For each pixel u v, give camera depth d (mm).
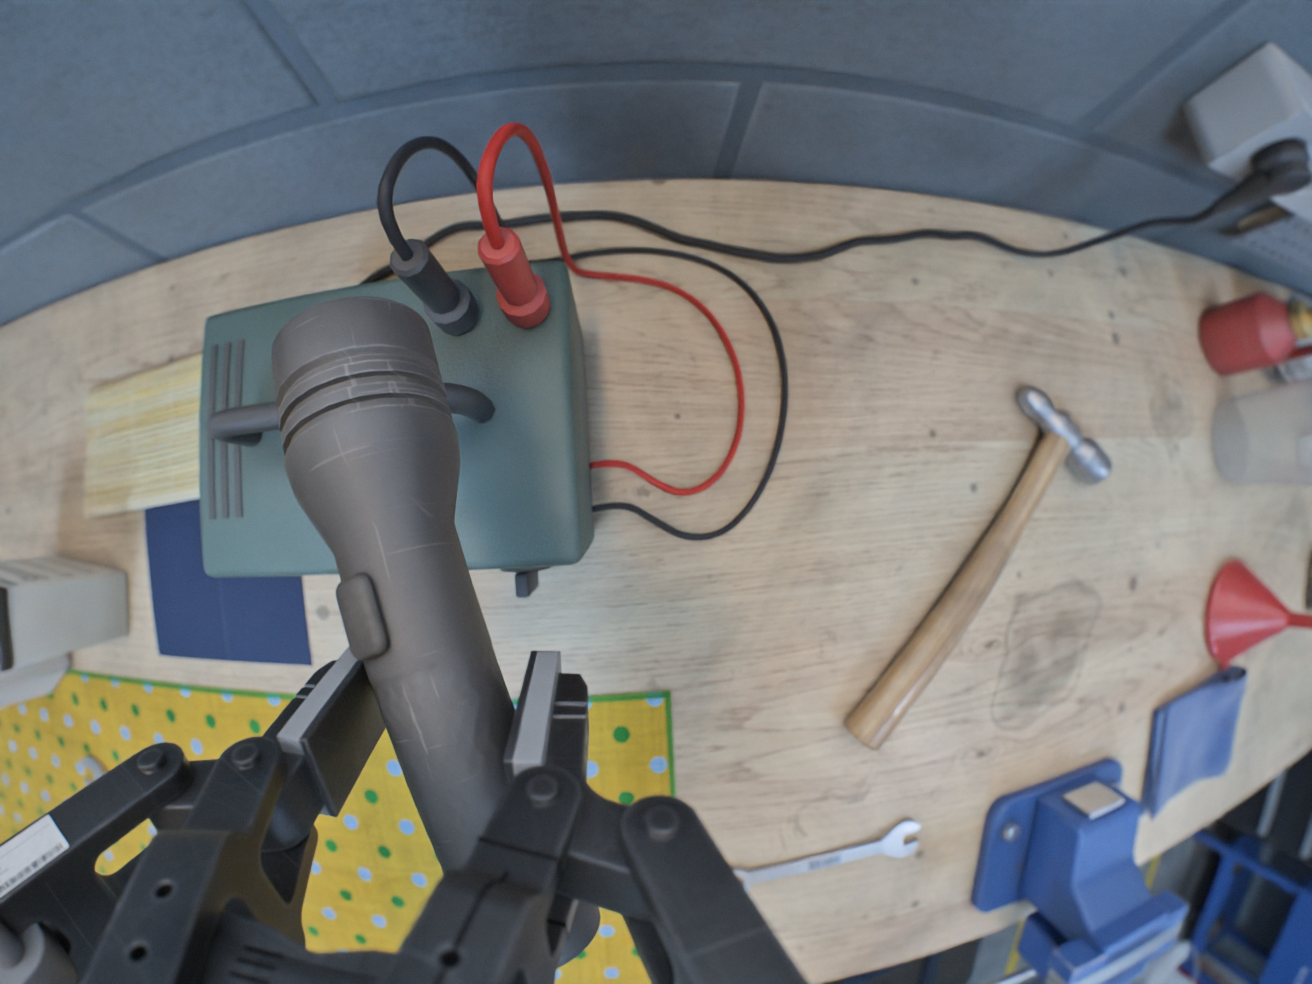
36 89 123
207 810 55
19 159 156
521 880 54
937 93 230
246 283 321
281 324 205
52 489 313
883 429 330
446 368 206
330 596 319
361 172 285
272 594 318
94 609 278
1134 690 334
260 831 57
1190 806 336
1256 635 291
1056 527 333
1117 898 236
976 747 329
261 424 168
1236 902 1051
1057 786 317
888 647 328
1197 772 326
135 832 308
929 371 332
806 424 329
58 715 308
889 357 331
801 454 328
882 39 195
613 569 324
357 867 315
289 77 189
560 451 207
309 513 100
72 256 267
